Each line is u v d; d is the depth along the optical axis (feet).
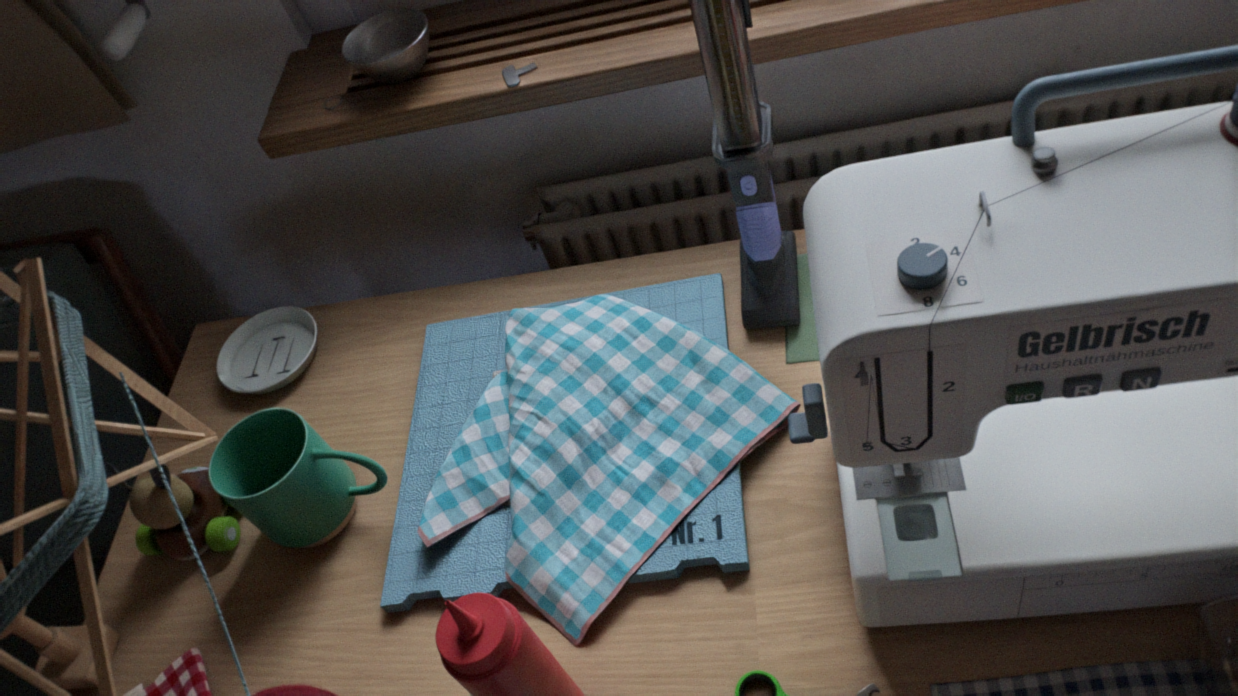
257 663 2.566
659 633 2.329
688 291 2.915
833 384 1.628
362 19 3.412
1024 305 1.477
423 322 3.196
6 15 3.093
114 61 3.483
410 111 3.028
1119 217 1.531
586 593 2.389
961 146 1.714
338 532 2.746
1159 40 3.285
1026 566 1.925
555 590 2.412
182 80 3.546
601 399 2.671
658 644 2.313
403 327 3.205
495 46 3.130
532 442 2.595
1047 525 1.961
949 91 3.488
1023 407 2.135
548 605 2.419
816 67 3.423
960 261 1.539
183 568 2.824
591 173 3.841
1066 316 1.471
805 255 2.942
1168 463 1.973
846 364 1.580
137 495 2.659
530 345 2.811
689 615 2.337
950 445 1.765
